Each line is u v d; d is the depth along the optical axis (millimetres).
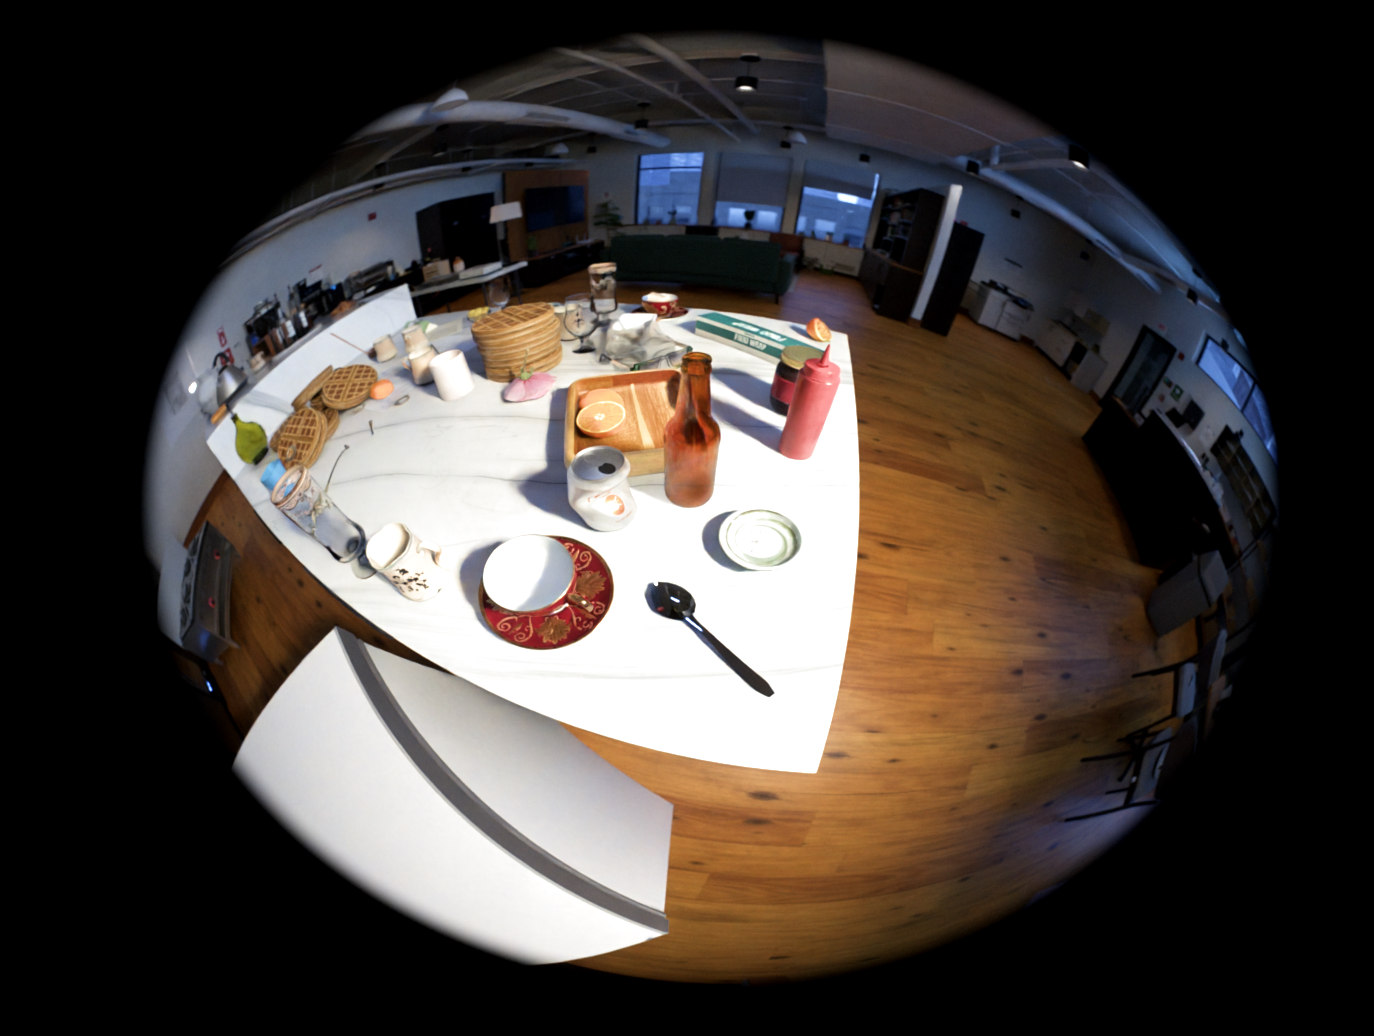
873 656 1151
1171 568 1182
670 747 285
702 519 464
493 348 573
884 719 988
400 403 615
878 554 1440
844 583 416
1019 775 713
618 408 524
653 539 441
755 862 612
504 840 181
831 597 404
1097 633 1130
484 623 349
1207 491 714
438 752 279
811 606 395
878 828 679
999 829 526
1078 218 1109
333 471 476
